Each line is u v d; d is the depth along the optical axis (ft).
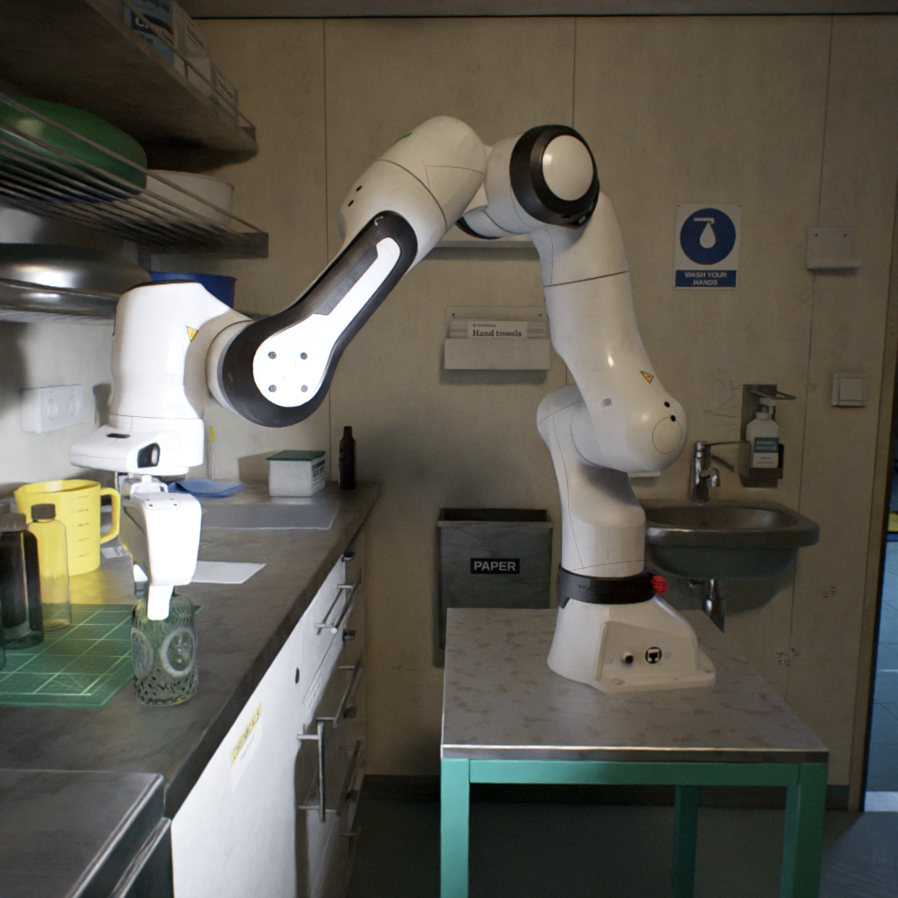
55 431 5.300
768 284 6.551
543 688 3.377
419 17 6.402
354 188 2.794
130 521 2.648
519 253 6.581
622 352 3.219
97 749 2.333
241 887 3.080
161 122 5.574
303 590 3.843
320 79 6.443
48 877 1.580
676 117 6.395
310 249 6.631
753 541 5.720
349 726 7.112
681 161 6.440
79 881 1.572
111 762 2.262
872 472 6.735
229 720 2.684
